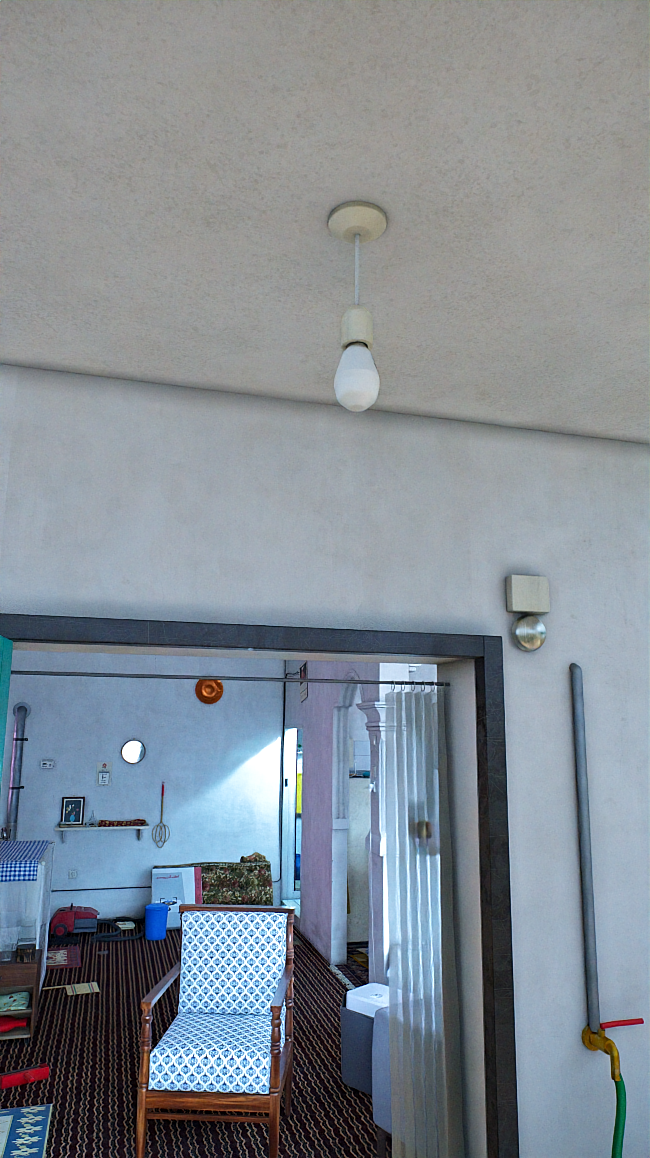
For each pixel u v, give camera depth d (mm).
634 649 1761
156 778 8096
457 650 1593
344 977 5997
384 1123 3106
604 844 1655
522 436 1782
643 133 905
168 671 8322
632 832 1678
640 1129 1565
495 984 1490
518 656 1680
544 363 1469
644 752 1721
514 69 820
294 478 1614
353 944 6870
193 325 1343
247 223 1072
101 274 1195
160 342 1403
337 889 6429
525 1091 1516
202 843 8104
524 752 1643
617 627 1759
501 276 1191
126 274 1195
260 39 787
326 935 6488
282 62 814
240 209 1044
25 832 7677
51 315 1315
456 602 1663
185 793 8147
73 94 857
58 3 750
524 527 1741
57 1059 4457
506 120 888
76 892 7704
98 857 7814
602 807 1669
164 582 1504
